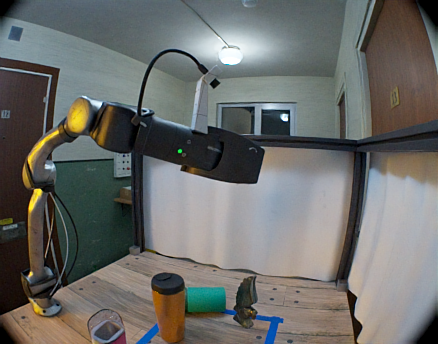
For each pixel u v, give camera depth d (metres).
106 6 1.318
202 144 0.375
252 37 1.991
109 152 2.384
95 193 2.228
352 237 0.737
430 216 0.273
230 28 1.835
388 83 0.750
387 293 0.380
